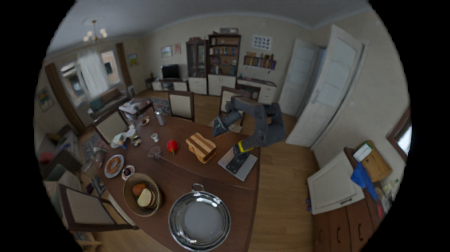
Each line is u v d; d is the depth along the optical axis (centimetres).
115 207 33.3
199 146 55.6
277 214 72.8
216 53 247.1
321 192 59.7
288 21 142.3
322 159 108.7
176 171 49.2
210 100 297.7
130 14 86.0
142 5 76.6
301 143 153.3
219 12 172.8
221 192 42.0
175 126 81.2
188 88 325.6
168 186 41.2
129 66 266.0
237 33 193.5
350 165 37.6
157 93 352.3
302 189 91.8
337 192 40.0
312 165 120.1
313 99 102.5
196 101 289.4
